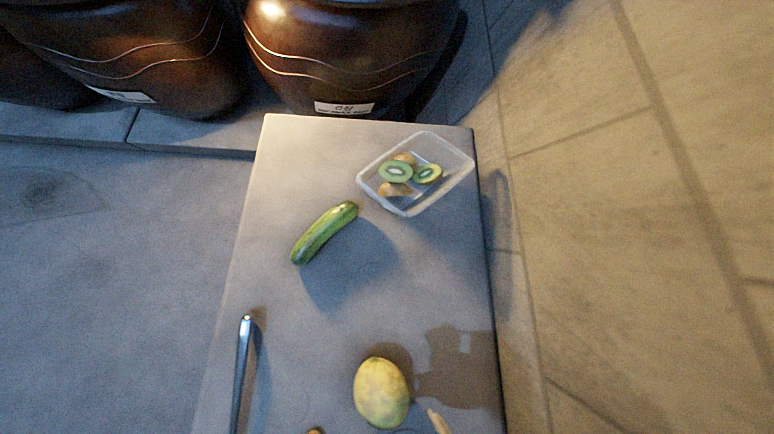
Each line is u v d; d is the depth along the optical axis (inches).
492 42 20.04
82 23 17.67
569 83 12.88
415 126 21.00
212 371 14.52
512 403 14.15
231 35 25.04
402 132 20.74
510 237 15.73
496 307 16.25
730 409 6.90
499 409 14.49
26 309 32.09
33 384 29.48
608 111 10.87
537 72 15.07
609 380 9.73
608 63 11.10
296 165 19.29
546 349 12.48
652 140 9.26
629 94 10.16
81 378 29.87
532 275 13.79
